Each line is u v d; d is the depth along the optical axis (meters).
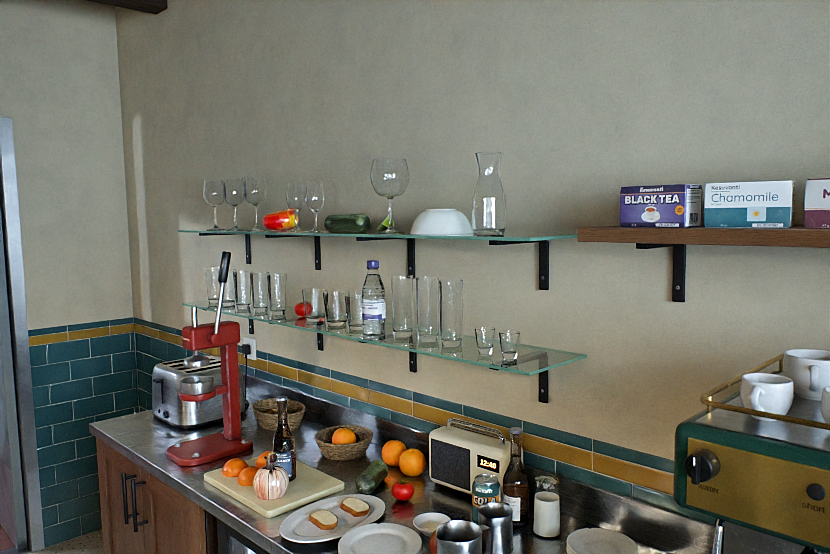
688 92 1.302
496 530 1.365
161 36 2.960
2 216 3.079
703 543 1.339
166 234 3.093
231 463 1.801
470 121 1.709
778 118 1.191
